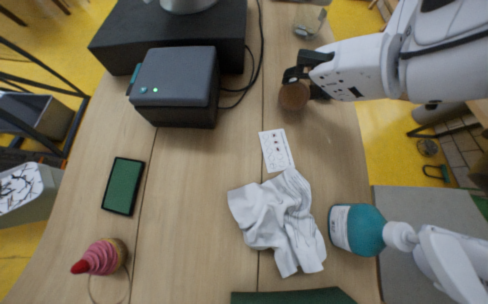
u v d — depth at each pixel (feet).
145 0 0.786
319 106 1.129
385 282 1.258
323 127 1.076
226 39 0.923
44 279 0.784
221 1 1.061
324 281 0.779
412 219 1.429
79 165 1.011
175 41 0.941
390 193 1.526
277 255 0.737
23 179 2.245
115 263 0.723
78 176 0.985
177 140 1.059
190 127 1.056
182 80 0.807
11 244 3.396
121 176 0.955
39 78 5.230
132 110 1.143
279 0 1.596
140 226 0.888
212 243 0.861
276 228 0.877
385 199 1.508
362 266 0.794
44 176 2.382
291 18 1.476
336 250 0.831
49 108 3.771
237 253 0.843
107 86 1.231
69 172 0.994
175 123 1.014
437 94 0.386
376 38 0.463
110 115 1.135
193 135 1.068
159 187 0.962
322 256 0.738
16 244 3.392
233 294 0.745
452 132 3.774
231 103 1.142
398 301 1.210
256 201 0.926
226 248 0.852
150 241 0.862
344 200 0.920
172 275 0.803
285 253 0.776
